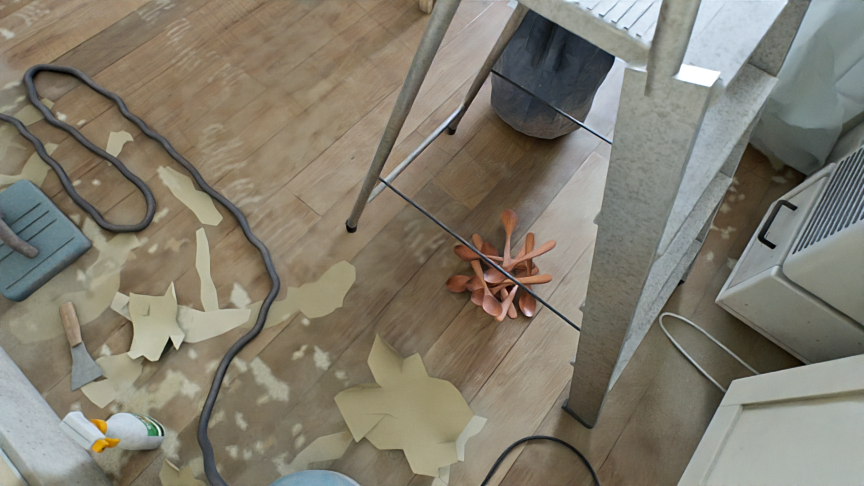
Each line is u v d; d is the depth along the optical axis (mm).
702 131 547
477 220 1150
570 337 1030
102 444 723
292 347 1010
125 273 1076
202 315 1036
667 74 322
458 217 1153
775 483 623
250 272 1082
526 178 1205
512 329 1034
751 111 562
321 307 1048
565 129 1174
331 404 961
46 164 1200
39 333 1013
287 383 978
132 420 858
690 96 323
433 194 1180
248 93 1311
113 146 1226
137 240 1112
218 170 1201
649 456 929
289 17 1444
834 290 781
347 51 1387
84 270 1078
